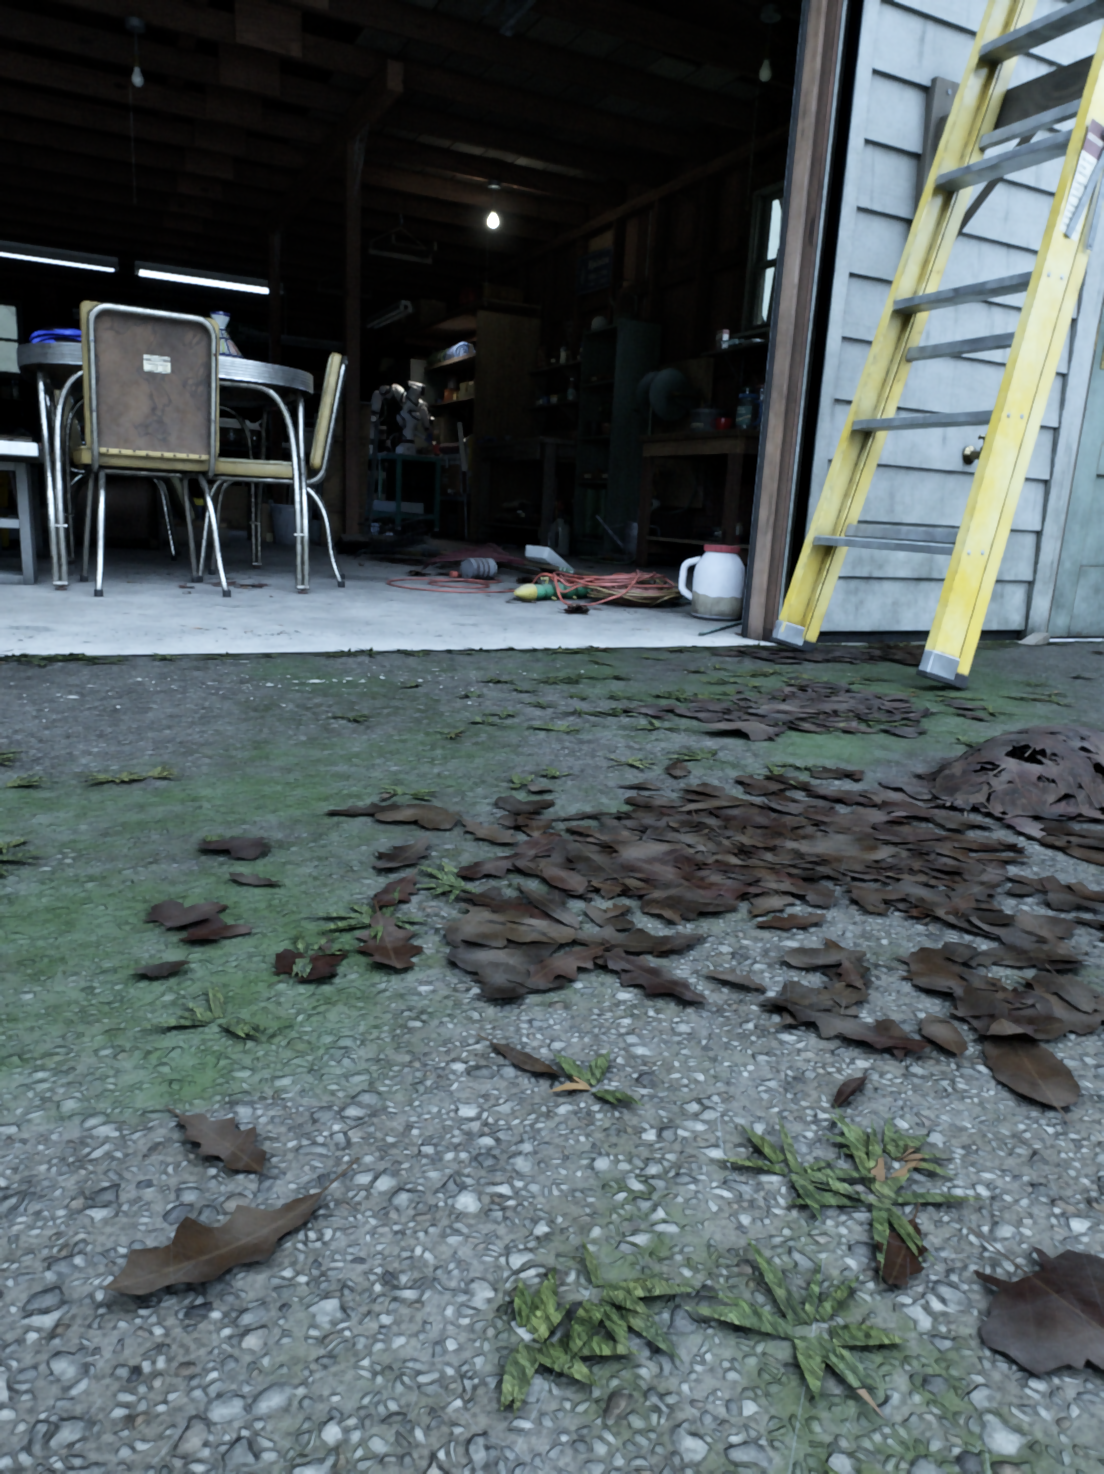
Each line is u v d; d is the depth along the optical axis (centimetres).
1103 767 132.9
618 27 472.7
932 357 243.0
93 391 292.0
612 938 80.8
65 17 715.7
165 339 298.2
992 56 233.9
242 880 88.6
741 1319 42.8
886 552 288.9
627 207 731.2
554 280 861.4
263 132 630.2
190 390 307.0
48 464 310.4
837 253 255.5
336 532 673.2
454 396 1017.2
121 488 534.8
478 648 239.7
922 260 245.3
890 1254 47.5
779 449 272.9
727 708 179.2
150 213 870.9
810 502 270.5
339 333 1280.0
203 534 365.5
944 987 75.2
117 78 588.7
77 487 477.3
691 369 665.3
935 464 288.7
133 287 1165.5
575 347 820.5
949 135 236.4
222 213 842.5
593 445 752.2
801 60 254.7
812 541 252.5
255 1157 51.8
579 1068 61.7
